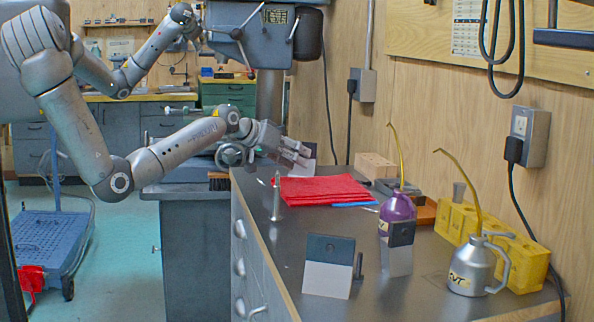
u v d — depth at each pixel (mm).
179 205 1793
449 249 920
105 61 4258
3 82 839
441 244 944
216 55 1912
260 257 997
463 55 1026
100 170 872
